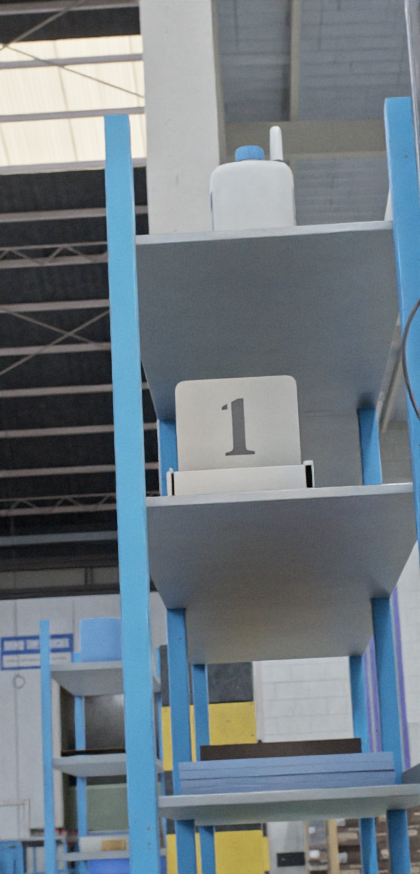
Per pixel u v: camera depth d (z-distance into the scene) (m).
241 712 5.306
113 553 33.827
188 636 3.471
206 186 5.758
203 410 2.315
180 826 2.968
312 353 2.764
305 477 2.251
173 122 5.819
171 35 5.897
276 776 2.146
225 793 2.057
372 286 2.444
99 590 33.396
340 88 11.350
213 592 2.888
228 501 2.142
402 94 11.396
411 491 2.136
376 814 3.466
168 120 5.821
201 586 2.815
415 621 19.684
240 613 3.165
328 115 11.735
